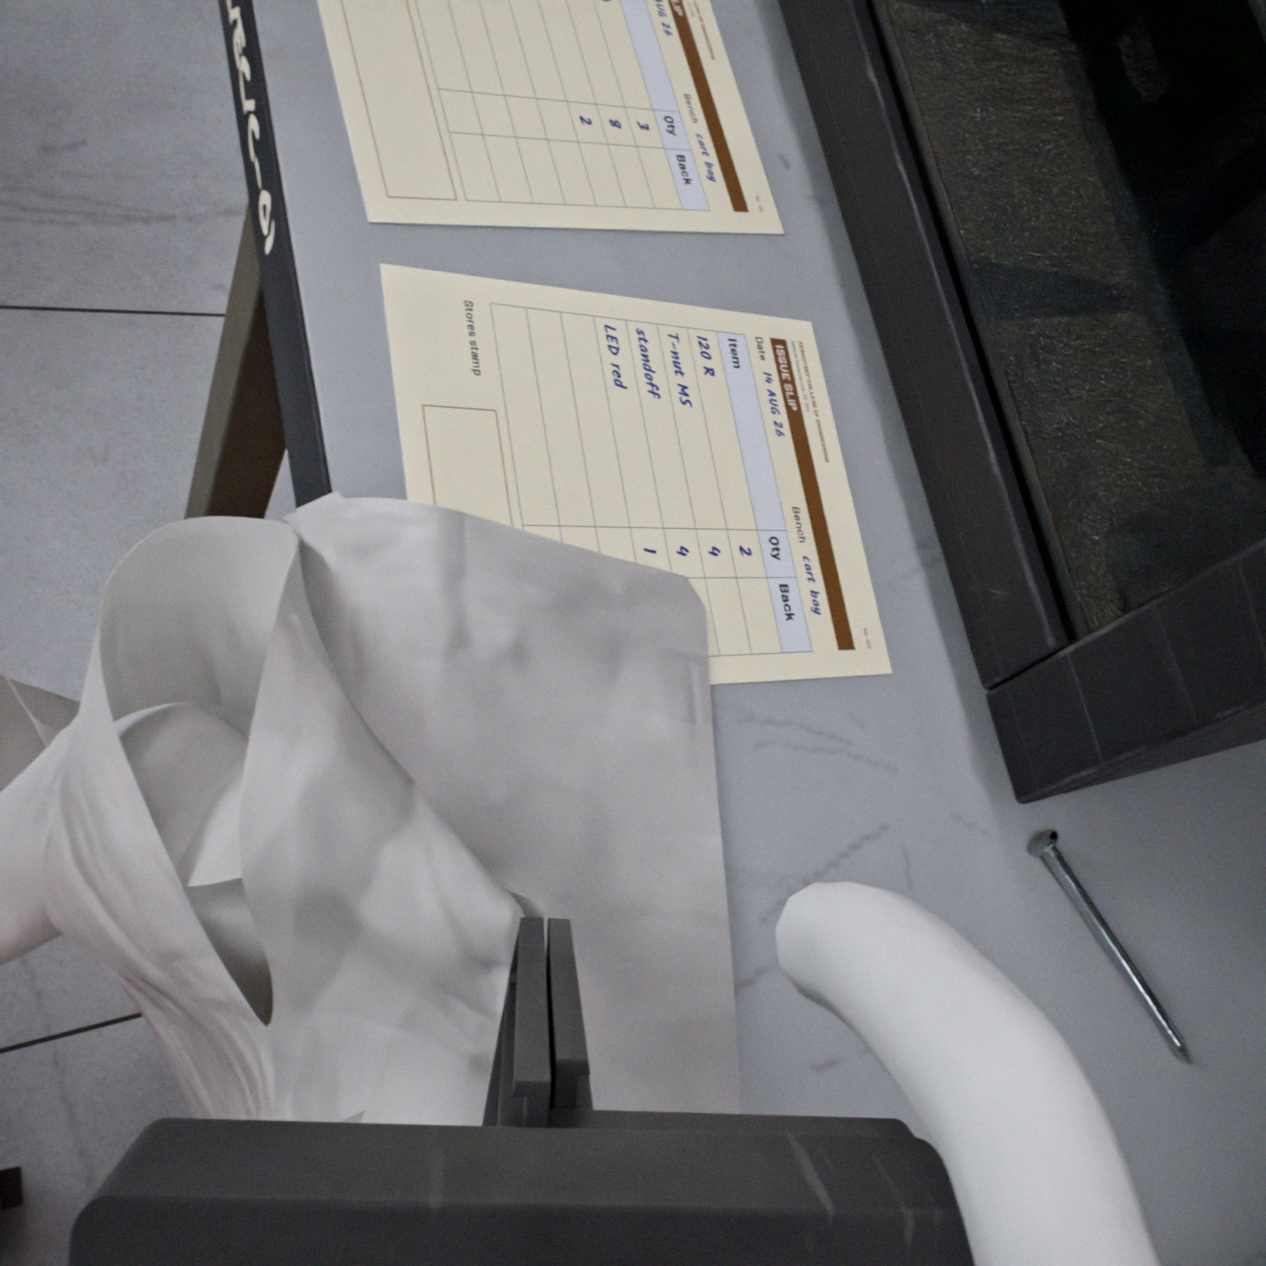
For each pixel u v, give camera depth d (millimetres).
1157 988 353
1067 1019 332
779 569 334
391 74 325
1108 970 346
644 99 371
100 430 1118
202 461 714
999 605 329
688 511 325
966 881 331
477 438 299
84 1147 927
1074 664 308
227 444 656
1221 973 369
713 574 322
